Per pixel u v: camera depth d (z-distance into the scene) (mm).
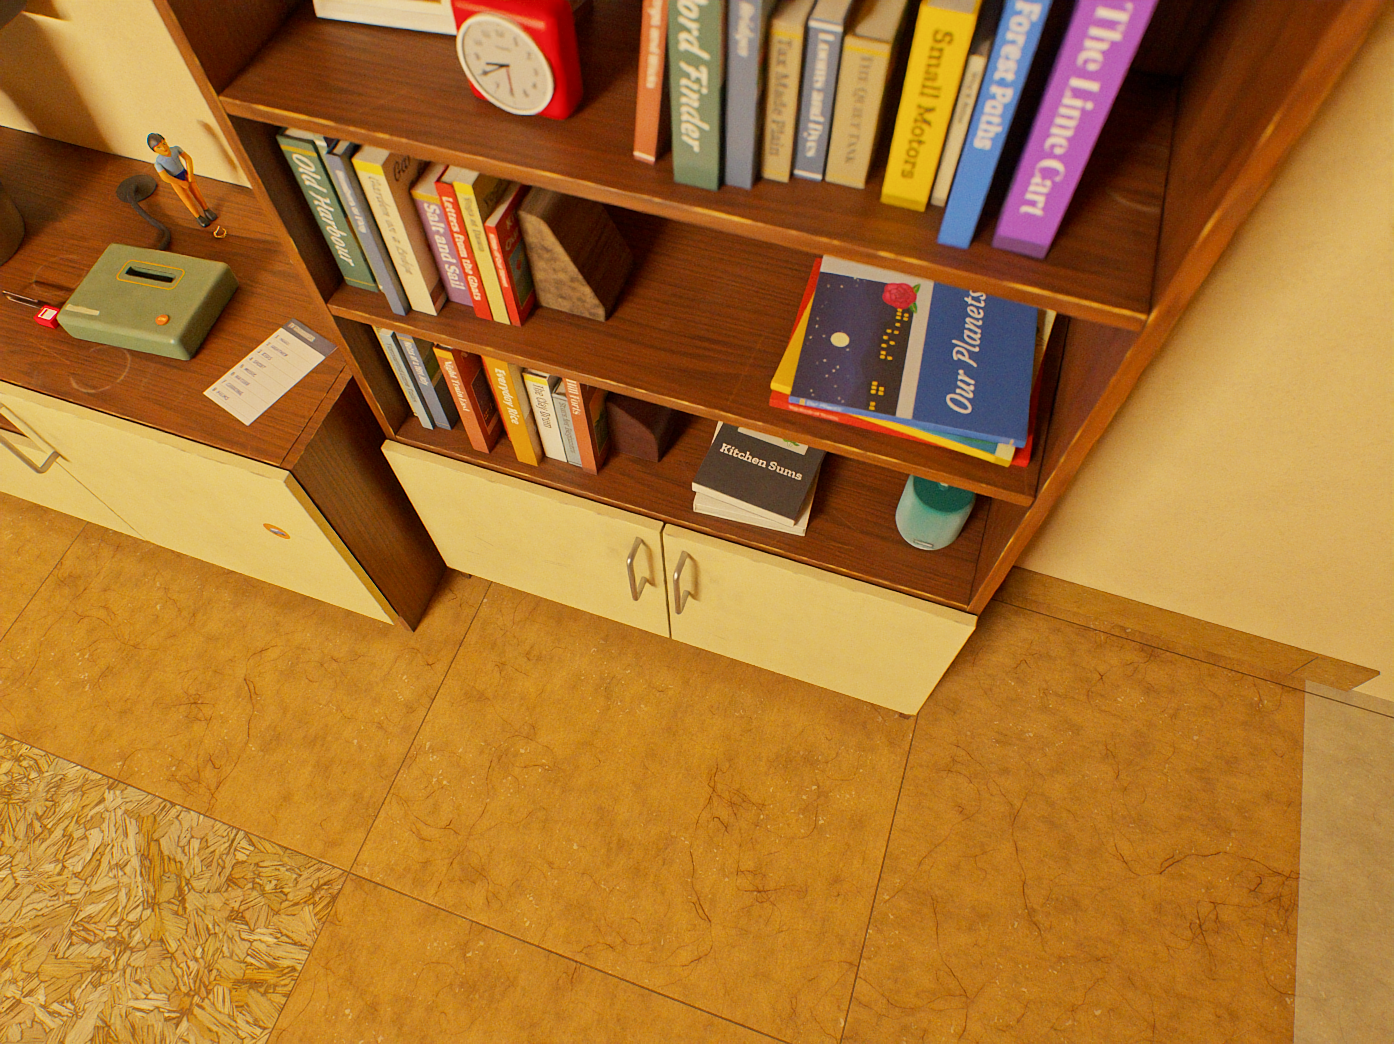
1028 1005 1360
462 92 812
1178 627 1589
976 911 1424
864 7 664
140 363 1250
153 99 1314
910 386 946
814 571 1193
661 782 1524
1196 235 621
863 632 1277
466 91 812
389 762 1544
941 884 1443
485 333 1028
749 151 717
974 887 1440
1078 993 1367
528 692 1601
